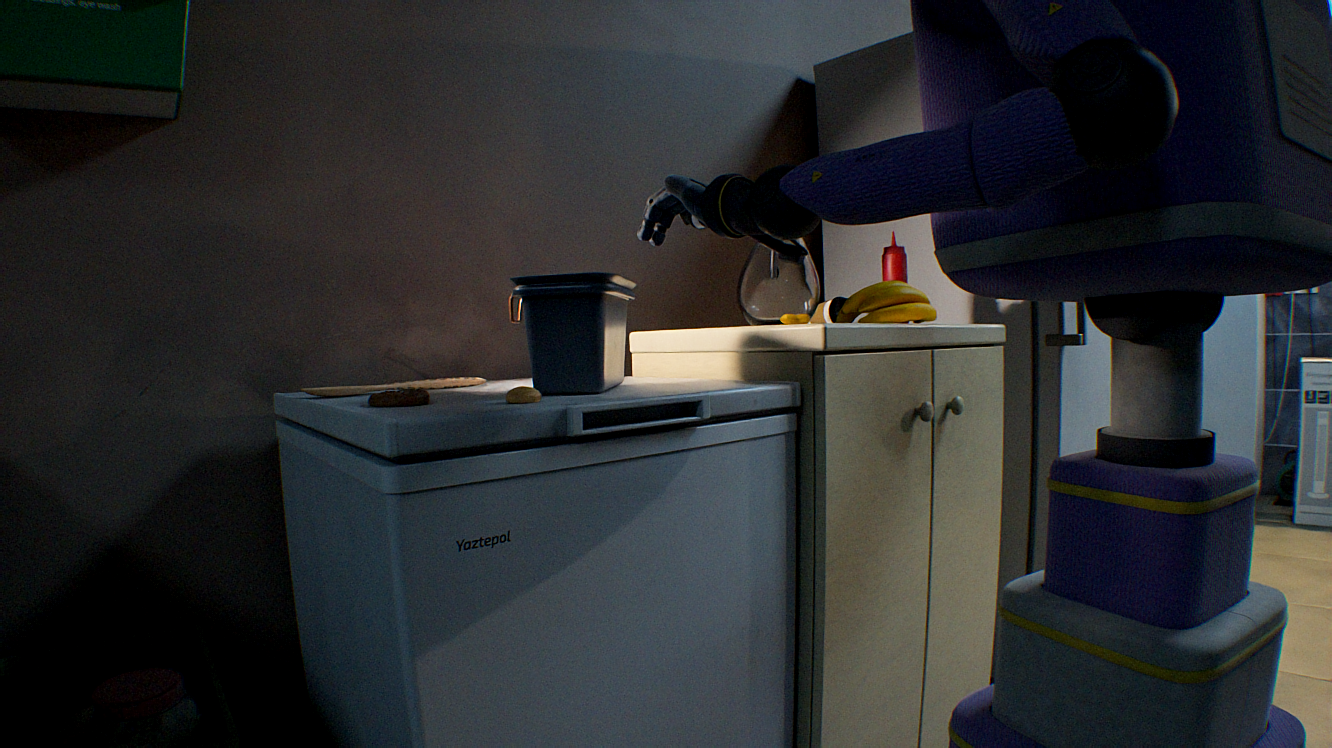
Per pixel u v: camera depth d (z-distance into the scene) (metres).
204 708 0.909
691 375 1.111
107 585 0.886
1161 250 0.501
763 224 0.625
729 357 1.044
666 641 0.780
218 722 0.775
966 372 1.193
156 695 0.624
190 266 0.966
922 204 0.516
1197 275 0.507
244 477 1.026
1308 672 1.419
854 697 0.990
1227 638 0.551
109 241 0.887
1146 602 0.608
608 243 1.489
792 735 0.943
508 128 1.324
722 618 0.839
